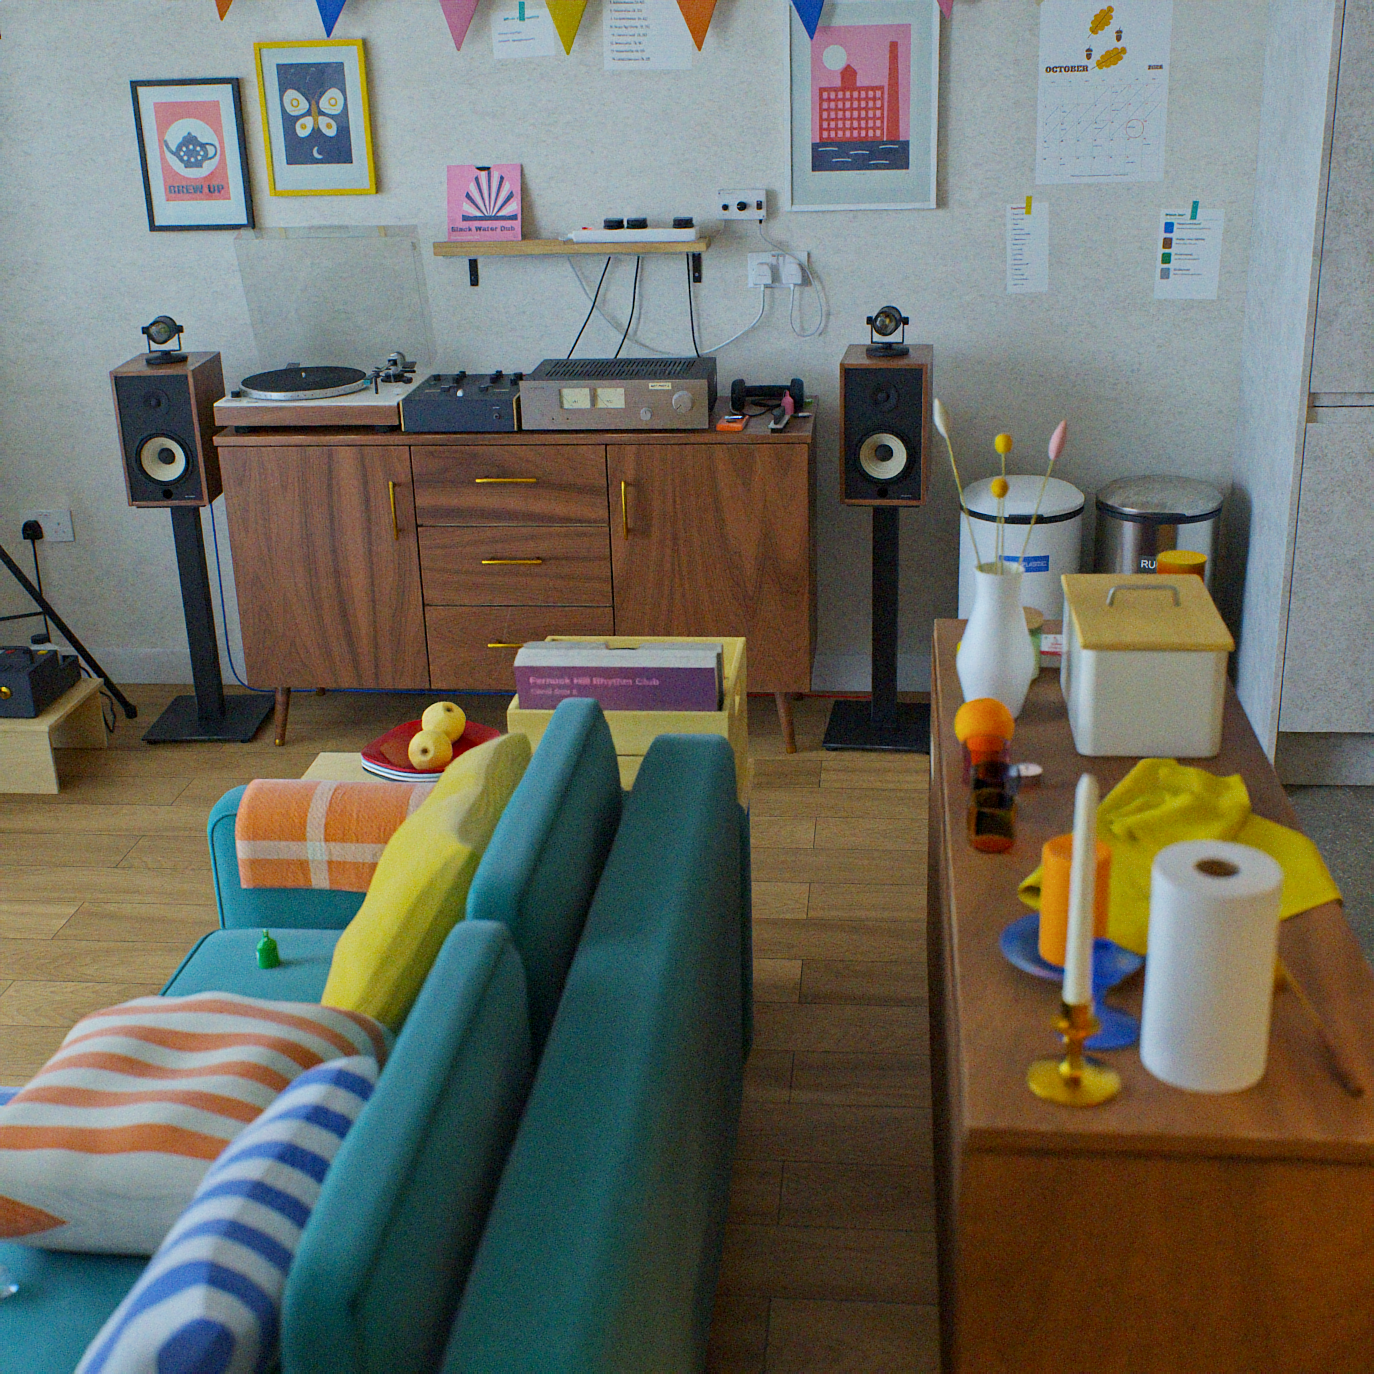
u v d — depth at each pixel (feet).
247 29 14.249
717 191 14.224
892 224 14.251
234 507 14.033
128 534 15.891
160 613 16.130
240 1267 4.895
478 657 14.263
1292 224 12.537
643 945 6.596
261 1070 6.744
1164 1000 5.374
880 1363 7.961
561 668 9.181
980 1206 5.402
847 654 15.551
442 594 14.105
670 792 7.860
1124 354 14.417
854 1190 9.117
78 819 13.625
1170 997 5.349
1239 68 13.575
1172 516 13.494
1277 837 6.954
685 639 10.303
